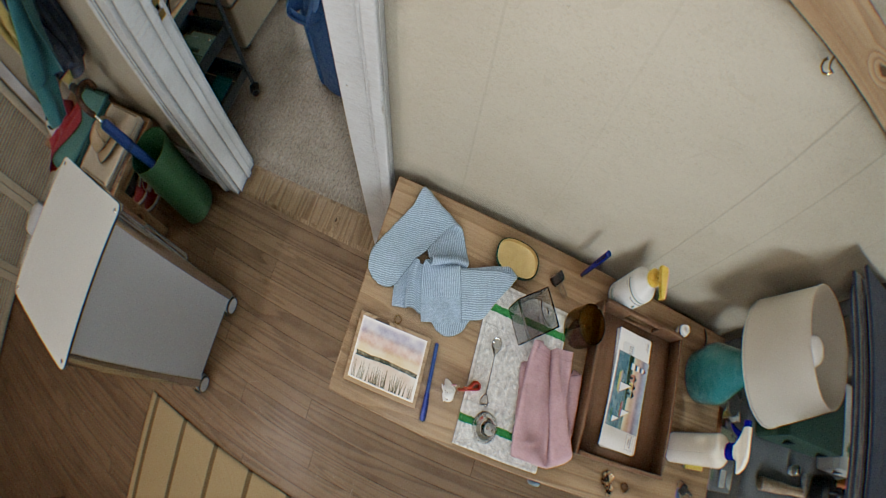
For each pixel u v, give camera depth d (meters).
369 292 0.795
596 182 0.631
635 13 0.347
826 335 0.430
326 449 1.414
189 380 1.271
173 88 1.041
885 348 0.265
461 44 0.512
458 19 0.476
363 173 0.958
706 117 0.397
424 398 0.732
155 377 1.041
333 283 1.609
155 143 1.325
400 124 0.747
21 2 0.520
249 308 1.552
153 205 1.495
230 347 1.497
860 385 0.278
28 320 1.387
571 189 0.683
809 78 0.250
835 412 0.523
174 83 1.038
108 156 1.184
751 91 0.323
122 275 0.809
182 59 1.038
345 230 1.670
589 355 0.761
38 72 0.673
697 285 0.727
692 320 0.817
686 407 0.752
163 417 1.366
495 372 0.759
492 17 0.451
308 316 1.562
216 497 1.301
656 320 0.812
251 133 1.801
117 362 0.839
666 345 0.789
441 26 0.498
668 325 0.810
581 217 0.744
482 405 0.739
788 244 0.459
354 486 1.380
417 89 0.636
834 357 0.401
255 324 1.535
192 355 1.270
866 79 0.169
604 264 0.858
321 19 1.401
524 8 0.418
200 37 1.436
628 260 0.791
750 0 0.246
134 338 0.907
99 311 0.735
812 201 0.362
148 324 0.968
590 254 0.850
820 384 0.425
